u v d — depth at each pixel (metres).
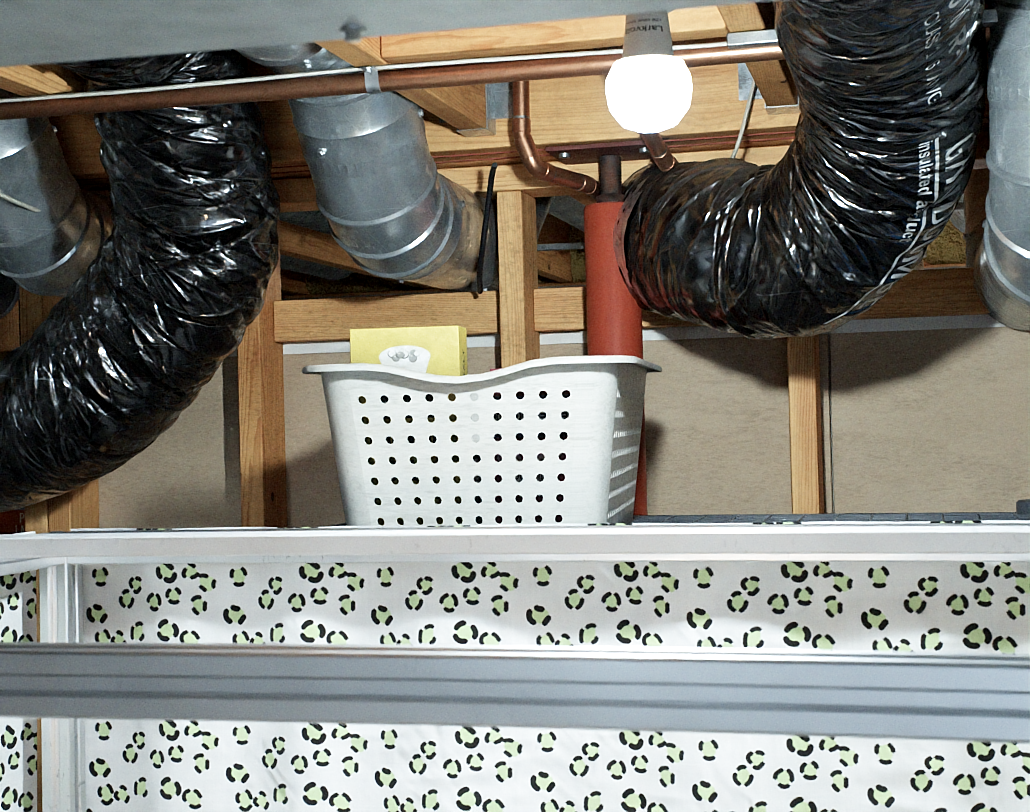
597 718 0.655
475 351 2.366
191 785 1.551
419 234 2.011
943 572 1.372
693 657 0.648
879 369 2.222
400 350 1.619
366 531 1.205
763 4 1.570
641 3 0.585
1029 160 1.534
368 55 1.661
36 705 0.723
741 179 1.893
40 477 2.136
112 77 1.762
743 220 1.844
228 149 1.843
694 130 2.073
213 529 1.525
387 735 1.505
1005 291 1.749
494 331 2.319
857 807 1.398
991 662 0.619
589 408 1.563
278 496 2.406
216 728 1.550
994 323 2.181
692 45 1.616
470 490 1.589
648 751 1.443
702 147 2.182
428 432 1.589
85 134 2.288
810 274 1.775
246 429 2.360
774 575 1.407
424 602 1.488
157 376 2.002
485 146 2.142
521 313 2.257
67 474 2.128
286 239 3.536
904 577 1.380
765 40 1.584
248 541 1.206
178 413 2.095
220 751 1.549
